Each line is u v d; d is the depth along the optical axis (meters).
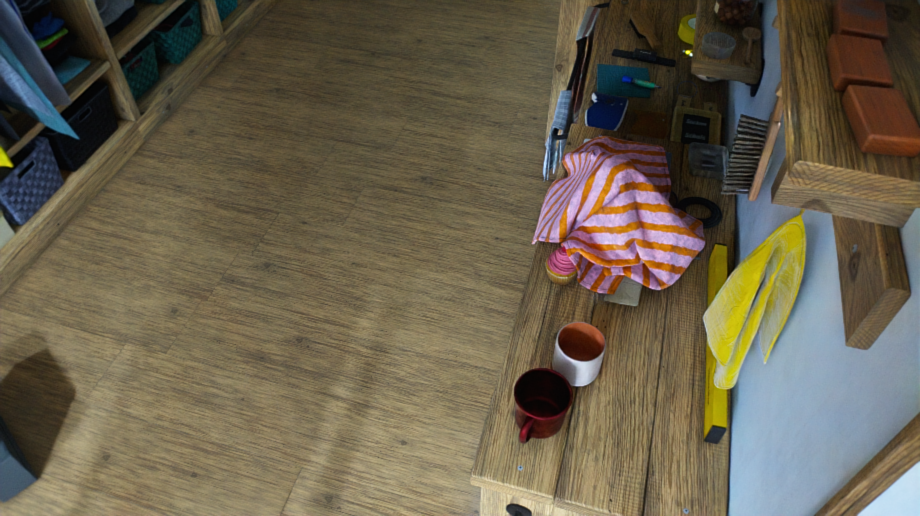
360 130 2.930
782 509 0.781
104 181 2.686
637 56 1.951
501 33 3.461
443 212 2.598
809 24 0.653
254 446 1.958
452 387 2.091
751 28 1.494
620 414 1.096
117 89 2.679
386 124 2.958
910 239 0.606
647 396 1.118
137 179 2.721
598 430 1.078
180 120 2.978
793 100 0.570
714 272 1.237
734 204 1.424
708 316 0.965
